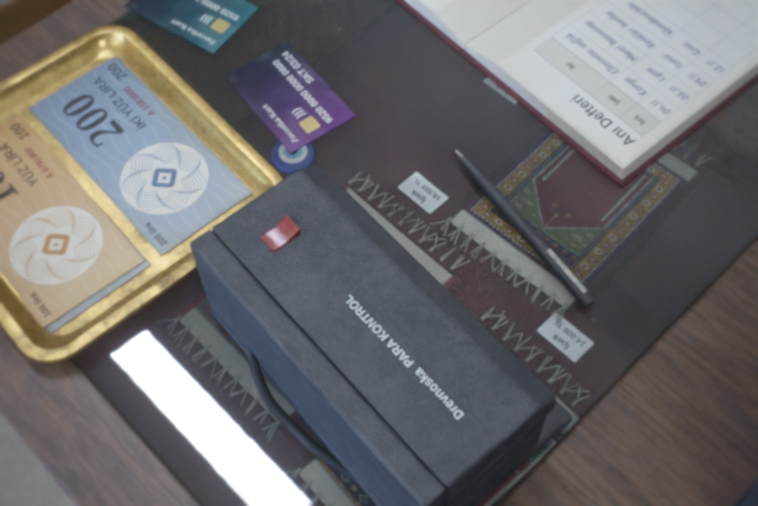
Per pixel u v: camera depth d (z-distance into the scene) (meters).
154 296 0.589
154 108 0.676
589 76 0.676
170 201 0.635
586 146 0.654
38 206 0.633
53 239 0.619
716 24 0.699
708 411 0.561
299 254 0.520
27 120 0.673
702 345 0.582
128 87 0.686
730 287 0.603
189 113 0.671
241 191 0.639
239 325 0.544
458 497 0.481
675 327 0.589
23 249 0.616
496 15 0.714
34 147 0.658
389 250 0.524
